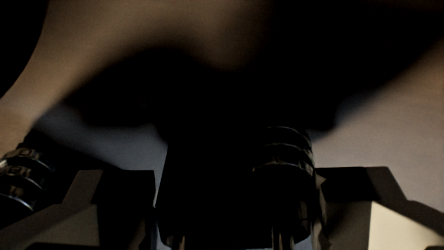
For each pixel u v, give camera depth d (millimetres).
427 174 160
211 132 146
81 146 160
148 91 152
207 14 142
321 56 146
